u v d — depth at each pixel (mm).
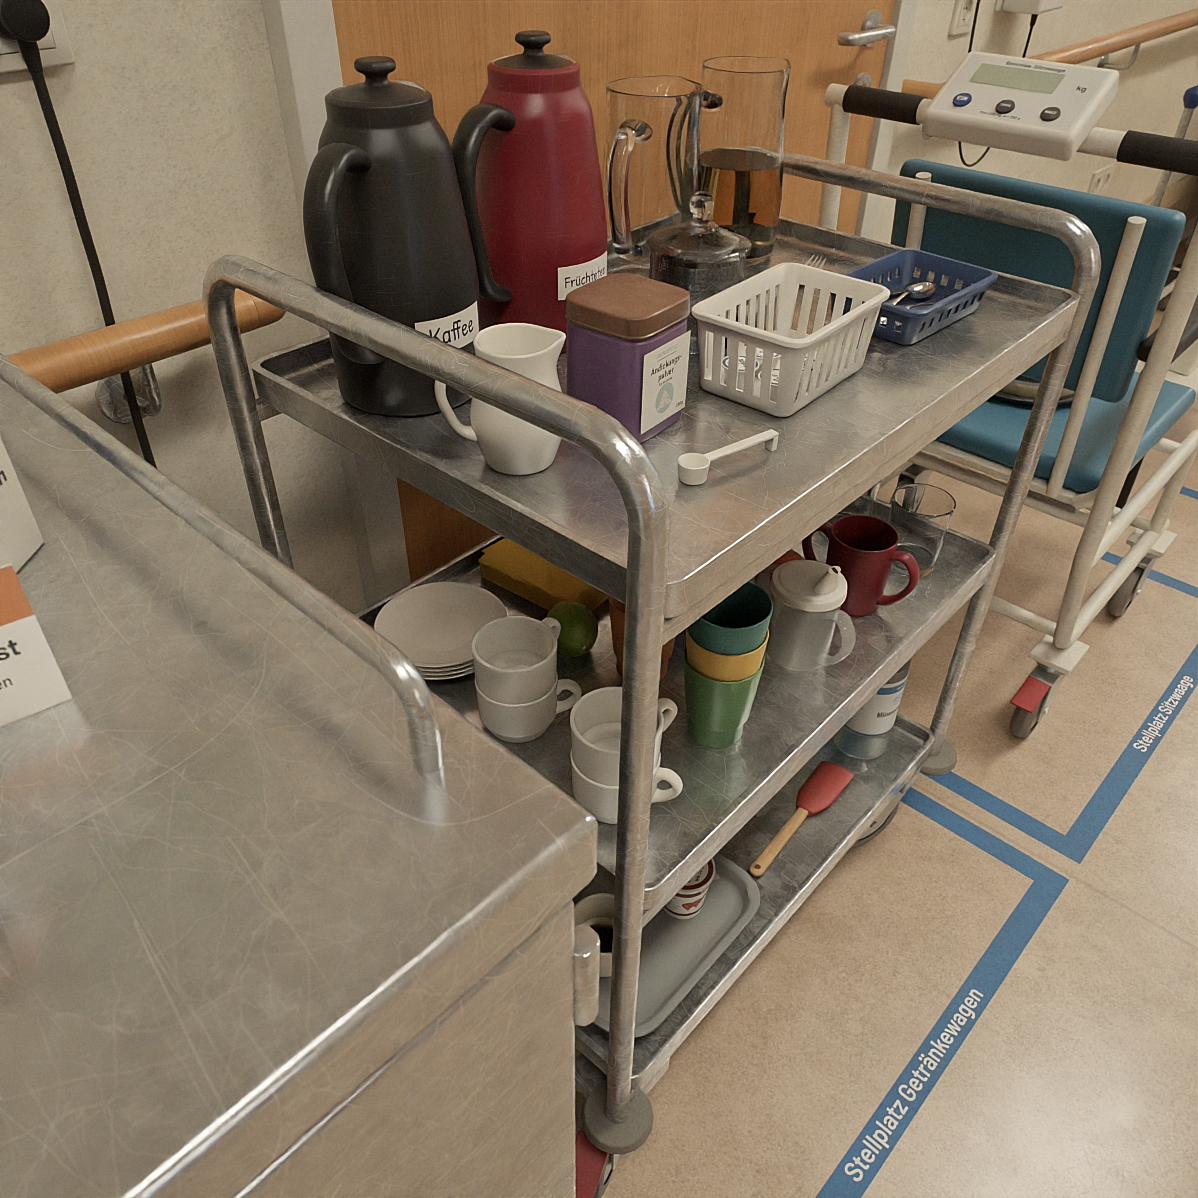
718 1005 1339
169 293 945
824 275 905
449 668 1019
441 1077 377
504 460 743
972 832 1575
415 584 1147
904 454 827
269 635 458
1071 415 1452
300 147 951
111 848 361
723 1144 1197
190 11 851
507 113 804
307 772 391
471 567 1207
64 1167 275
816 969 1383
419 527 1312
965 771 1679
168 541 517
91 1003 314
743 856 1273
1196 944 1420
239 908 342
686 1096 1242
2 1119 285
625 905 790
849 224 1800
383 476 1210
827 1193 1154
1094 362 1383
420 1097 371
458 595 1117
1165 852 1549
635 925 810
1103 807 1619
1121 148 1133
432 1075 371
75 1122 285
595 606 1147
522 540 692
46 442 599
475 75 1068
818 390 855
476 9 1033
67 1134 282
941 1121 1221
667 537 571
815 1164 1180
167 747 401
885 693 1323
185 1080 295
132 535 521
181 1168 278
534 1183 515
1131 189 3007
